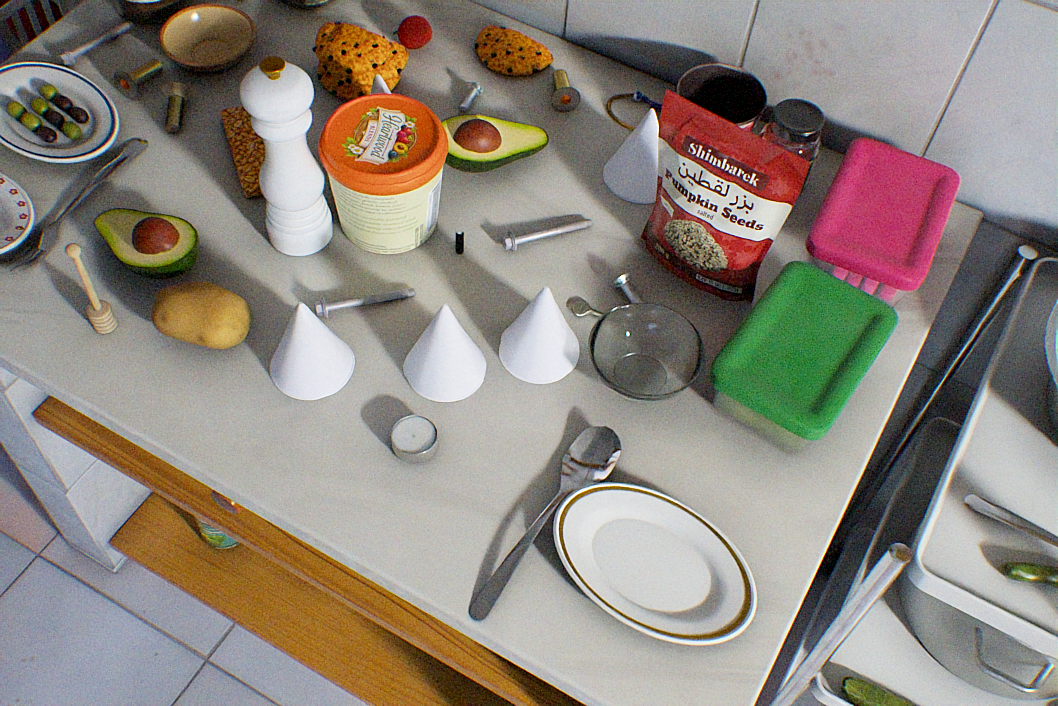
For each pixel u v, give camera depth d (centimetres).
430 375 96.6
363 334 101.6
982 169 110.4
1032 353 106.7
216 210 109.2
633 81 122.3
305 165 98.9
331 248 107.2
